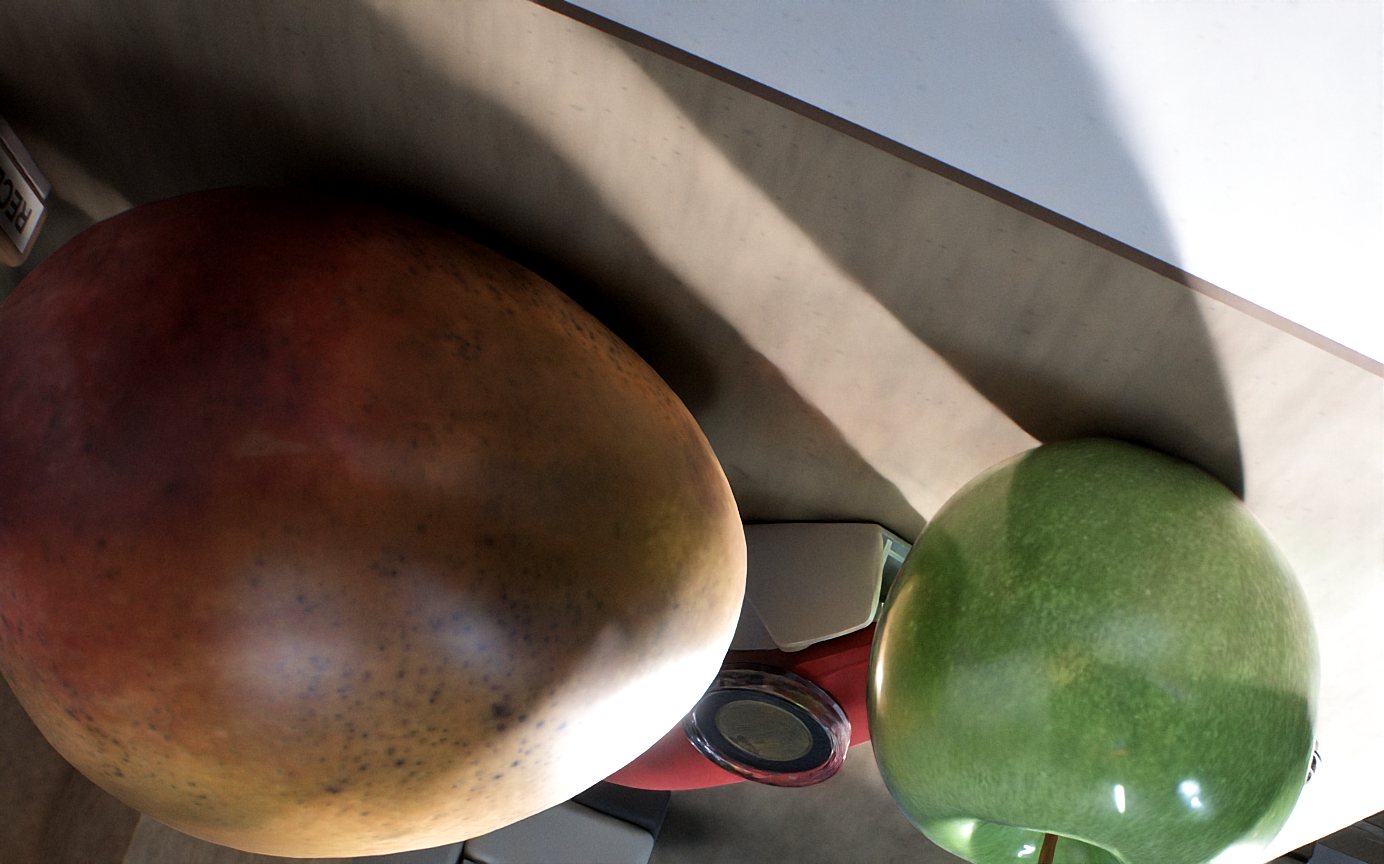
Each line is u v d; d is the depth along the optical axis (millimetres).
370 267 392
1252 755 398
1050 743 391
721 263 412
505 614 398
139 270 385
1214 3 273
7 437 385
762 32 318
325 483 377
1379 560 437
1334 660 501
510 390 398
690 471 428
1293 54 277
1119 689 389
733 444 503
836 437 477
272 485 375
